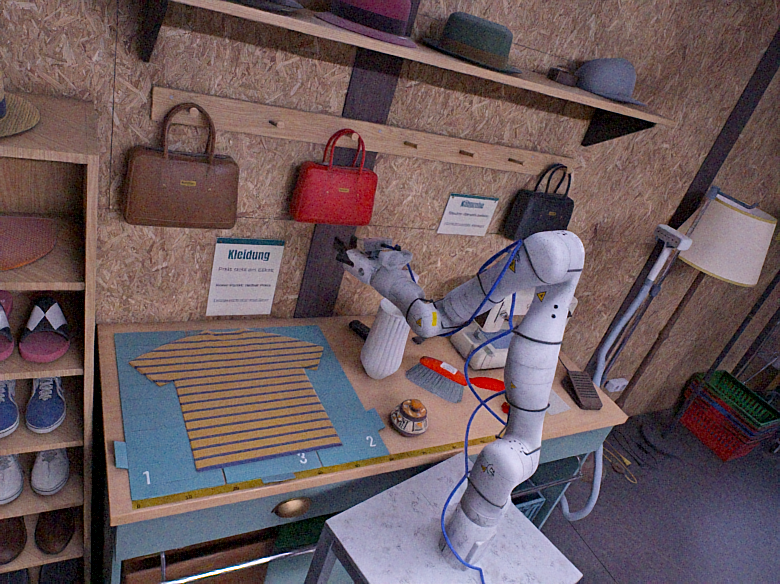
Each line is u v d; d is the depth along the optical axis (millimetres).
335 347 1739
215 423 1322
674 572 2488
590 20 1675
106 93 1217
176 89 1264
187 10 1196
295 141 1478
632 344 2963
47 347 1206
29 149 922
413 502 1287
